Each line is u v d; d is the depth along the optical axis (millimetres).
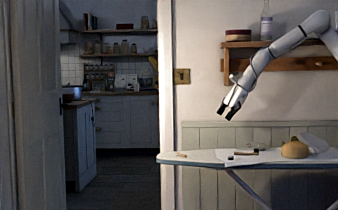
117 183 5720
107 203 4917
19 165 3101
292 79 2702
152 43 7724
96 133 7322
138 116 7250
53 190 3714
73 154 5309
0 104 2883
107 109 7267
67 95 5448
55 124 3766
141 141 7282
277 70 2684
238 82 2431
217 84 2735
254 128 2737
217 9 2697
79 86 5818
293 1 2663
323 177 2734
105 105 7264
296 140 2468
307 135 2517
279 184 2756
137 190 5392
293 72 2698
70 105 5230
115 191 5367
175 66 2743
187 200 2804
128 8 7700
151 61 7391
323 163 2247
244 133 2744
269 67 2686
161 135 2772
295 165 2256
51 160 3674
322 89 2695
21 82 3075
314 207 2754
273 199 2767
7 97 2976
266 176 2757
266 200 2770
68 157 5316
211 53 2722
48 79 3625
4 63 2948
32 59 3292
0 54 2891
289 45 2405
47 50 3609
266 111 2729
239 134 2746
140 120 7254
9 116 2987
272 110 2726
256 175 2761
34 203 3299
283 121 2717
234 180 2773
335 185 2733
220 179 2779
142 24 7539
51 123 3668
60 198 3910
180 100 2759
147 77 7585
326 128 2708
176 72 2739
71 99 5510
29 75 3232
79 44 7812
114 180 5868
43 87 3496
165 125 2757
